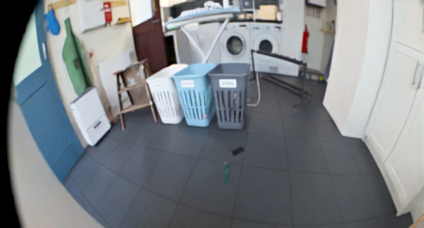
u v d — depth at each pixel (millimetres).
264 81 2213
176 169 940
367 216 521
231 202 753
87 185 750
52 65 480
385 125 680
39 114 383
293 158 967
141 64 1193
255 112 1467
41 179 72
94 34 972
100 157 1018
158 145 1138
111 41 1300
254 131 1226
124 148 1118
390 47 491
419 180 255
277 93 1837
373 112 844
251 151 1047
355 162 856
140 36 1713
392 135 586
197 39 2492
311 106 1558
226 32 2333
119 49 1494
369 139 901
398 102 508
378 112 775
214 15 1128
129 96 1491
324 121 1309
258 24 2189
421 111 269
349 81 964
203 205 742
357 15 639
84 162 949
